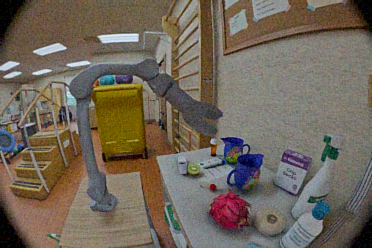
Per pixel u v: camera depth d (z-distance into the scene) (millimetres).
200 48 824
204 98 922
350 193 150
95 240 216
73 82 249
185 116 427
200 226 273
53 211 644
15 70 1604
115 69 317
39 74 3370
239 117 735
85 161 317
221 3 655
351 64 152
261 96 565
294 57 361
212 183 459
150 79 380
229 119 827
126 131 1878
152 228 733
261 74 542
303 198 220
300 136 385
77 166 1580
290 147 430
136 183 539
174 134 1847
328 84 254
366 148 125
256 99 598
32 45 1229
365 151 128
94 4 1174
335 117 243
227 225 235
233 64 722
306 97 348
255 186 416
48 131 1455
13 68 1399
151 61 350
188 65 1391
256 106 603
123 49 3738
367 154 119
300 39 309
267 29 430
